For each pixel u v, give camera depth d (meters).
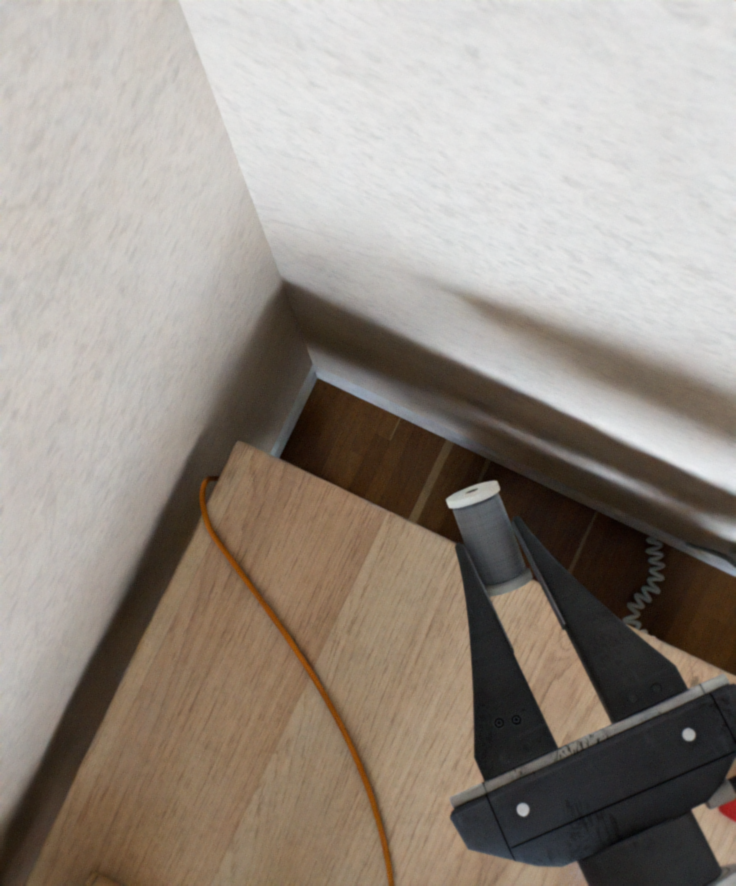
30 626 0.559
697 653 1.509
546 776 0.484
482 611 0.523
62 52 0.287
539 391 0.788
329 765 0.771
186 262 0.523
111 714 0.772
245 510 0.777
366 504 0.778
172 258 0.494
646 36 0.239
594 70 0.266
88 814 0.769
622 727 0.500
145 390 0.564
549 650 0.774
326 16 0.310
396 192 0.453
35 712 0.681
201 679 0.773
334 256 0.652
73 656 0.720
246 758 0.771
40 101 0.288
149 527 0.777
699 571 1.513
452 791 0.770
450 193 0.420
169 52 0.366
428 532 0.777
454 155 0.375
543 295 0.508
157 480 0.721
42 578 0.536
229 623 0.774
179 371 0.626
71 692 0.780
